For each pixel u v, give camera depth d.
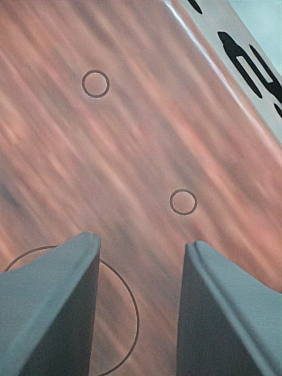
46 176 0.155
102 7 0.142
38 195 0.157
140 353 0.163
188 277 0.102
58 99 0.149
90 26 0.144
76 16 0.144
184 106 0.145
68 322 0.078
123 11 0.142
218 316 0.078
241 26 0.176
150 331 0.161
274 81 0.172
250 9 0.181
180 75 0.143
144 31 0.142
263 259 0.151
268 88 0.162
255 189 0.147
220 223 0.150
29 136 0.153
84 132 0.150
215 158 0.147
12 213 0.159
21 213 0.159
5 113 0.153
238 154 0.145
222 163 0.147
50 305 0.072
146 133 0.148
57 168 0.154
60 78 0.148
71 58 0.146
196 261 0.099
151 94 0.145
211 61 0.141
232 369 0.069
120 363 0.165
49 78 0.149
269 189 0.146
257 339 0.066
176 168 0.149
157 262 0.156
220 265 0.095
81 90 0.148
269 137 0.144
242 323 0.071
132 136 0.149
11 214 0.159
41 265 0.086
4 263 0.163
